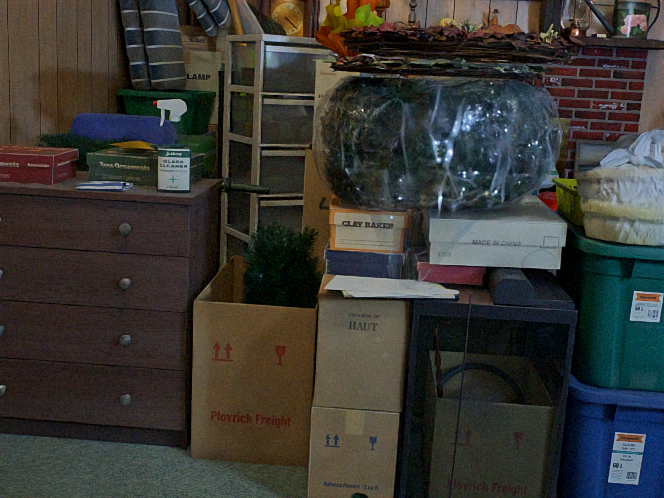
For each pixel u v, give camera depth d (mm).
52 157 2455
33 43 3151
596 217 2079
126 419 2548
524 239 2166
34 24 3149
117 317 2484
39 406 2560
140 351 2501
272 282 2490
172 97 4012
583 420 2209
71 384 2538
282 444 2491
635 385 2187
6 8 2911
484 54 2452
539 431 2165
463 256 2193
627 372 2179
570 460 2267
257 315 2416
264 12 5273
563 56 2125
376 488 2219
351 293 2046
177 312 2471
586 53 5300
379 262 2295
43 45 3243
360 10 3160
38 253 2461
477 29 1961
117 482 2353
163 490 2322
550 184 2993
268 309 2410
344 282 2184
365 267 2309
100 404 2544
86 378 2530
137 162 2544
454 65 1974
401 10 5428
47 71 3298
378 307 2119
